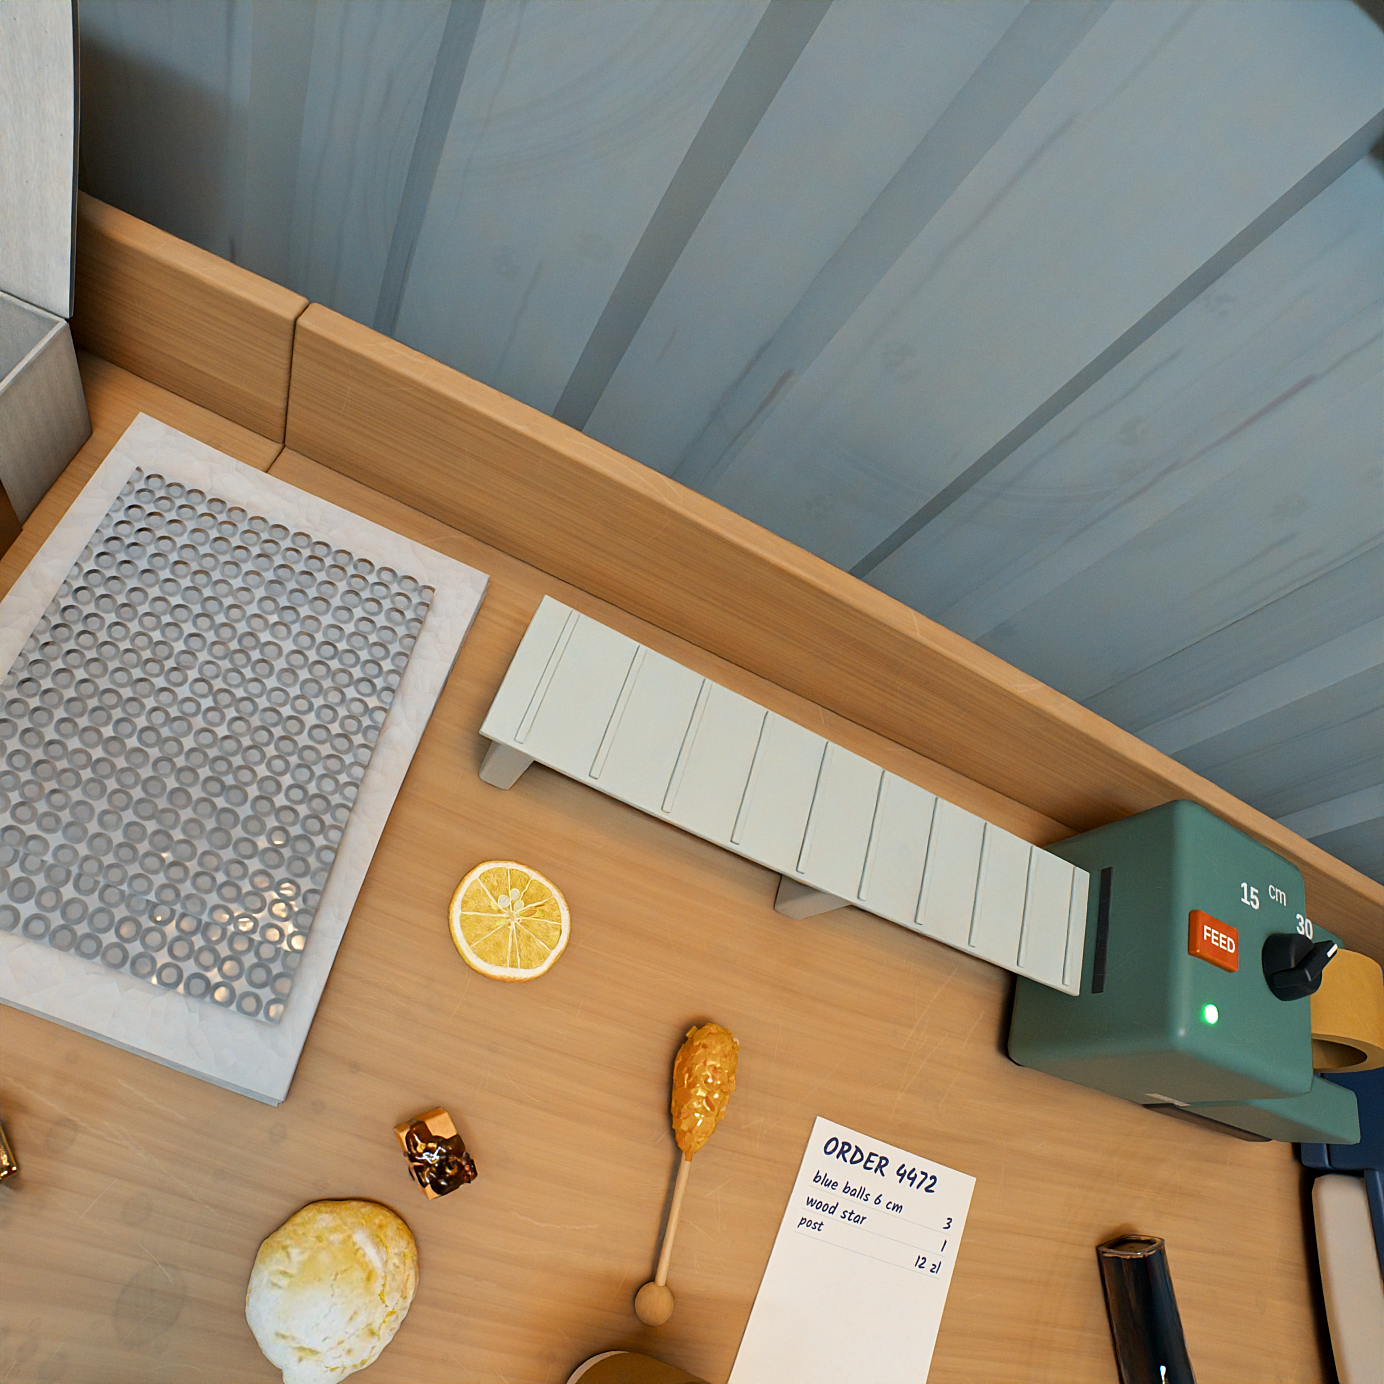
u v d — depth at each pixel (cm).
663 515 37.9
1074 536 45.0
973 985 44.9
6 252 27.6
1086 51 24.7
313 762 33.9
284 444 40.3
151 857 29.6
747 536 38.4
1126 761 44.9
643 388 44.8
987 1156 40.9
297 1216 27.0
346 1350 25.4
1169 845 39.3
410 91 32.9
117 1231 25.0
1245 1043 35.0
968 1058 42.9
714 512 38.2
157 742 31.3
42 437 31.4
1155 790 46.6
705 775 35.9
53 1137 25.2
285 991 29.9
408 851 35.3
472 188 34.9
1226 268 30.6
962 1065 42.5
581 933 37.2
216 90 32.6
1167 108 25.4
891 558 51.1
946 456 41.5
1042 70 25.8
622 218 34.8
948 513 46.9
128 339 35.6
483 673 40.1
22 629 30.3
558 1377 28.8
